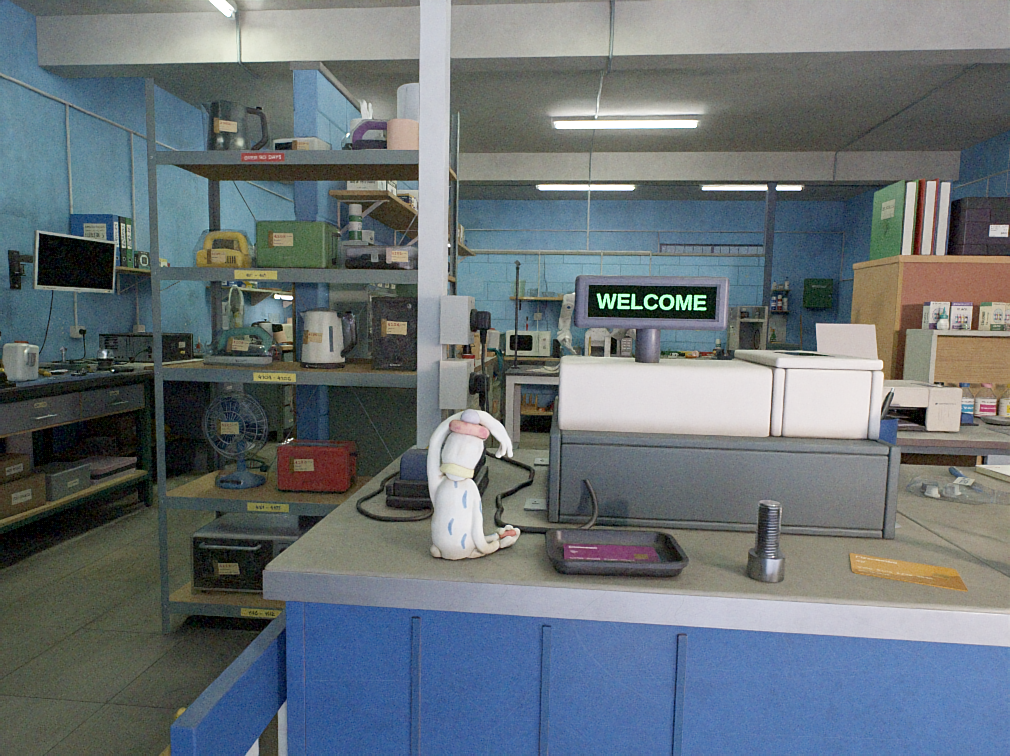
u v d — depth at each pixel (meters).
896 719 0.550
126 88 4.558
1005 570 0.585
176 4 3.595
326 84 2.545
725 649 0.559
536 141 6.216
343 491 2.299
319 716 0.602
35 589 2.624
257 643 0.595
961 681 0.542
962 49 3.321
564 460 0.684
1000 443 1.942
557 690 0.577
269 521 2.470
